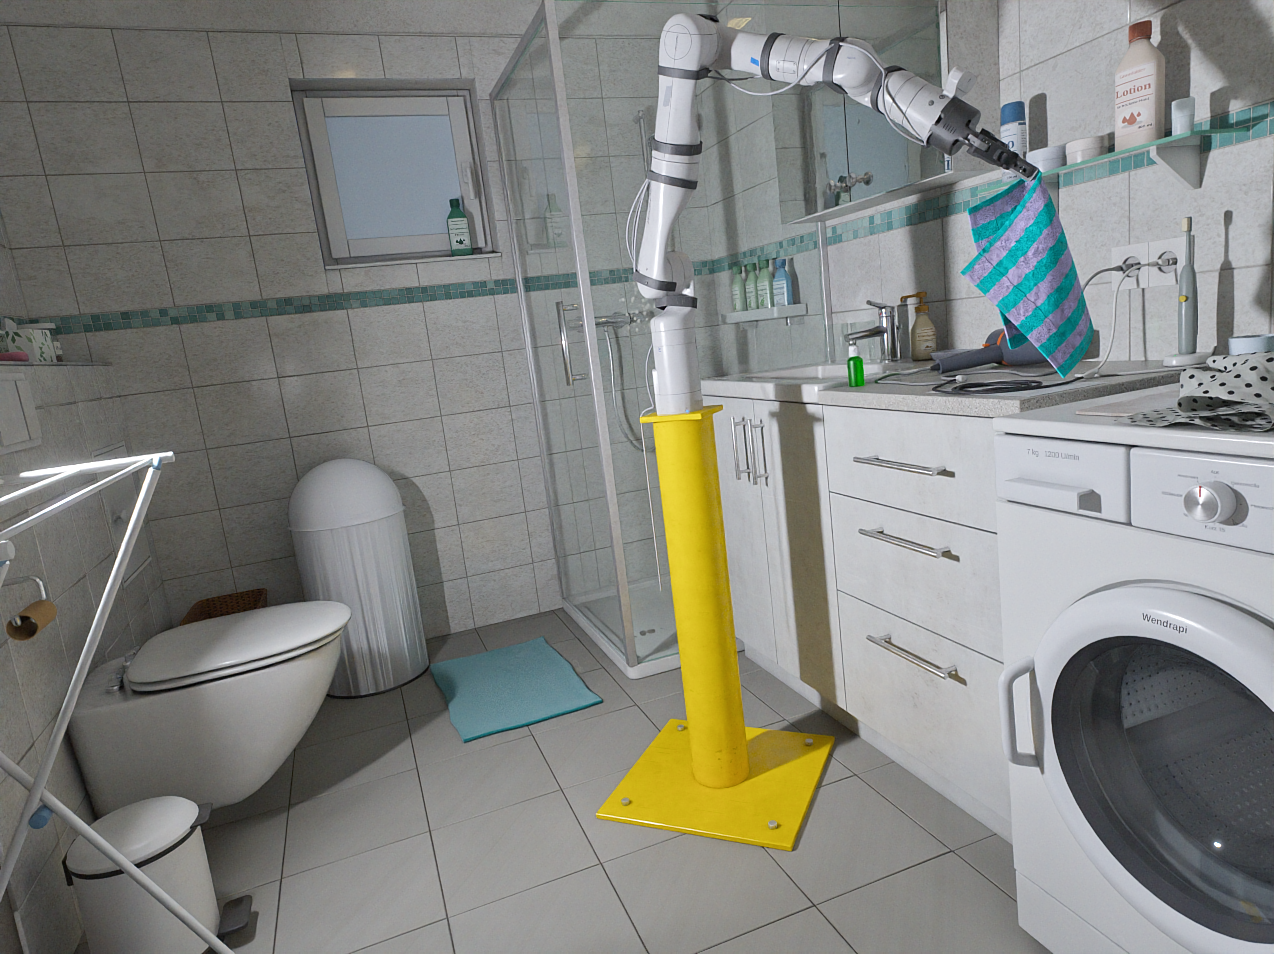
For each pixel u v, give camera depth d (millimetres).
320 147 2773
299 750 2269
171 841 1434
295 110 2758
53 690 1674
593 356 2280
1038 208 1253
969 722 1508
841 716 2053
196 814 1506
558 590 3175
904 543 1527
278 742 1838
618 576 2389
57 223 2476
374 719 2405
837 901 1454
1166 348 1553
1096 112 1607
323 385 2785
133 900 1402
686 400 1685
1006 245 1275
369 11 2707
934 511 1496
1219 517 883
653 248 1613
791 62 1381
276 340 2718
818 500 1864
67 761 1682
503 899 1562
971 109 1273
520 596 3123
